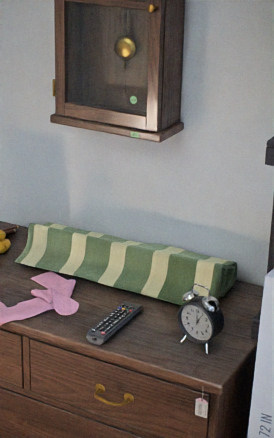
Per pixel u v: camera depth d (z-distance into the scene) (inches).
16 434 89.82
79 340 81.20
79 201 100.85
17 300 88.05
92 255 92.71
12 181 104.68
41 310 85.65
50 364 84.47
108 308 86.88
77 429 85.46
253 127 87.62
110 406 82.46
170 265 88.90
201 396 76.99
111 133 89.60
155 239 97.47
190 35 87.77
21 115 100.96
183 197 94.05
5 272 93.71
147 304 87.78
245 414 83.80
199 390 76.99
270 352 72.91
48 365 84.63
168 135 88.38
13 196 105.33
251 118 87.42
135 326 83.74
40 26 95.93
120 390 81.25
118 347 80.20
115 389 81.50
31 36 96.90
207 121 89.85
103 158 97.40
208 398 76.70
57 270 92.40
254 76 85.88
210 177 91.72
